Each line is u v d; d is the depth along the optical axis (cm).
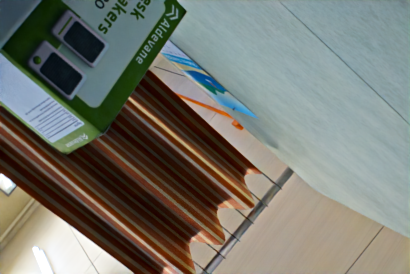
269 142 232.4
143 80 244.7
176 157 241.3
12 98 99.5
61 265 617.5
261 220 430.3
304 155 207.9
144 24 101.9
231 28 143.3
